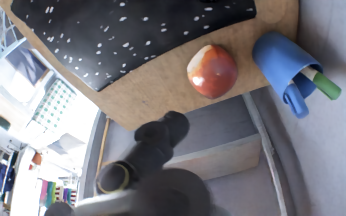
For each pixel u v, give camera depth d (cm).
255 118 38.8
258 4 13.6
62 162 297.1
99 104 26.6
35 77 94.8
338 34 8.0
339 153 12.8
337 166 13.2
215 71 17.1
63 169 355.3
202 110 73.3
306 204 23.8
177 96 27.3
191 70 20.3
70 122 161.6
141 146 8.6
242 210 40.1
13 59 69.2
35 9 8.4
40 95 115.5
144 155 8.2
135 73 22.0
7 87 89.7
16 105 56.0
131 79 22.9
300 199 27.8
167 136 9.6
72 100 117.2
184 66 22.0
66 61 15.9
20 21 9.1
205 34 16.5
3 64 66.9
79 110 145.5
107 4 11.4
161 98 27.3
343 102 11.1
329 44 10.5
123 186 6.3
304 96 15.9
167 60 20.8
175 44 17.3
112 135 91.8
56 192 227.0
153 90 25.5
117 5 11.7
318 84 12.0
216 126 64.7
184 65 21.8
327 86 10.6
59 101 101.4
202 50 18.9
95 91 23.7
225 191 47.0
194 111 75.1
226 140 58.8
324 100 15.7
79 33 13.2
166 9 13.2
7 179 146.3
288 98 13.3
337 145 13.4
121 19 13.3
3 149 239.6
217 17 14.2
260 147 37.8
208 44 19.0
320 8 8.8
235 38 18.3
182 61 21.2
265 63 17.0
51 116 89.7
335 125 13.7
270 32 16.5
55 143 206.6
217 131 63.1
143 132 9.7
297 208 29.3
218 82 18.2
